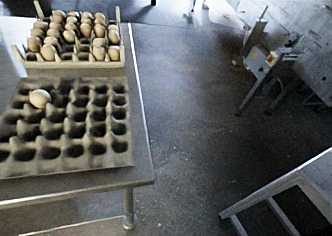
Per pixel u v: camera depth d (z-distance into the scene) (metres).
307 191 0.601
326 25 1.025
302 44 1.333
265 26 1.598
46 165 0.373
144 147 0.456
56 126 0.433
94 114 0.475
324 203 0.563
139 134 0.478
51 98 0.478
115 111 0.493
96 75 0.595
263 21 1.541
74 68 0.600
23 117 0.448
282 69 1.425
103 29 0.686
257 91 1.529
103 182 0.389
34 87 0.501
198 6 3.469
